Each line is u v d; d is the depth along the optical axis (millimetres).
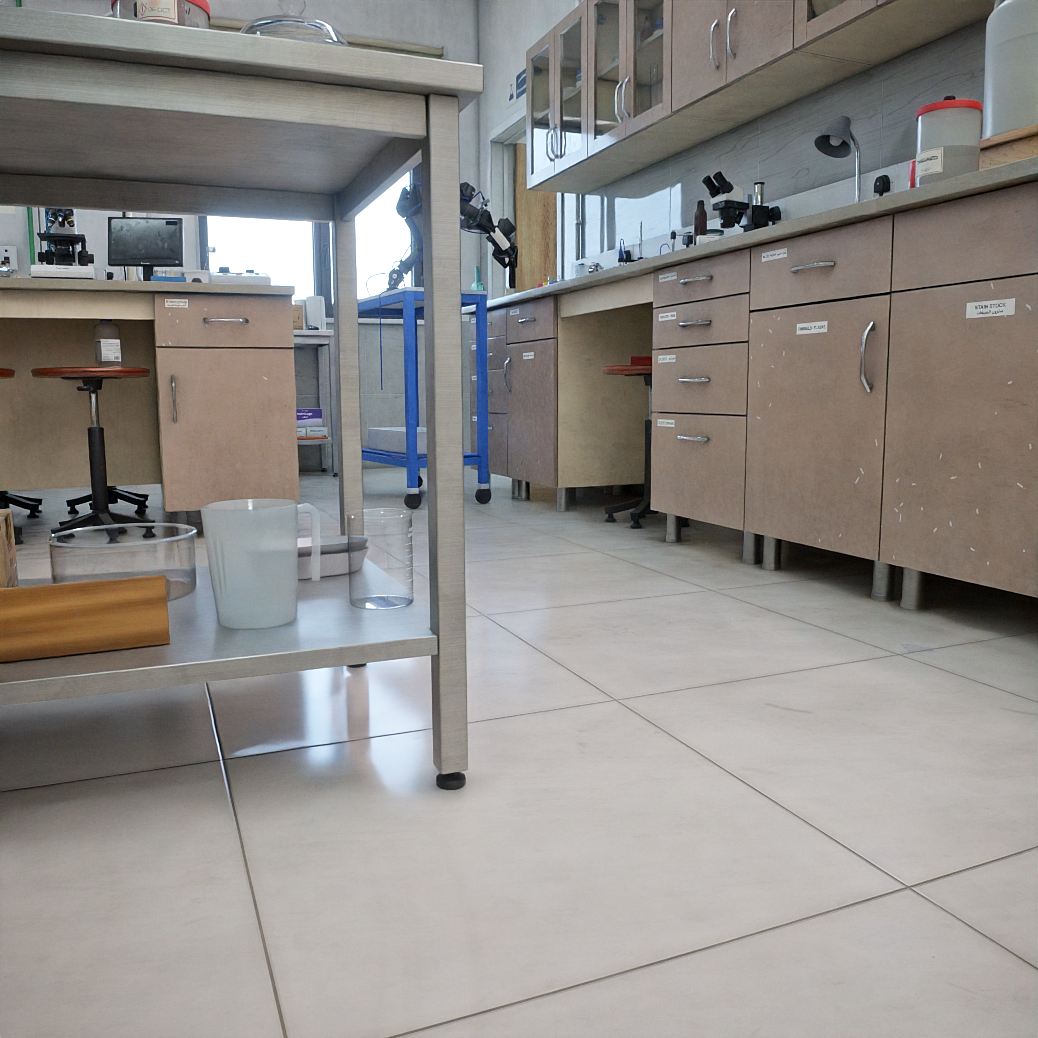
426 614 1164
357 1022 686
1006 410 1680
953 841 956
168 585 1348
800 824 1001
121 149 1189
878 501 1998
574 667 1587
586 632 1818
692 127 3337
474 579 2341
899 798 1061
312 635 1065
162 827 1002
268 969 751
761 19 2680
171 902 851
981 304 1716
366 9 5435
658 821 1013
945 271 1790
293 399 3059
